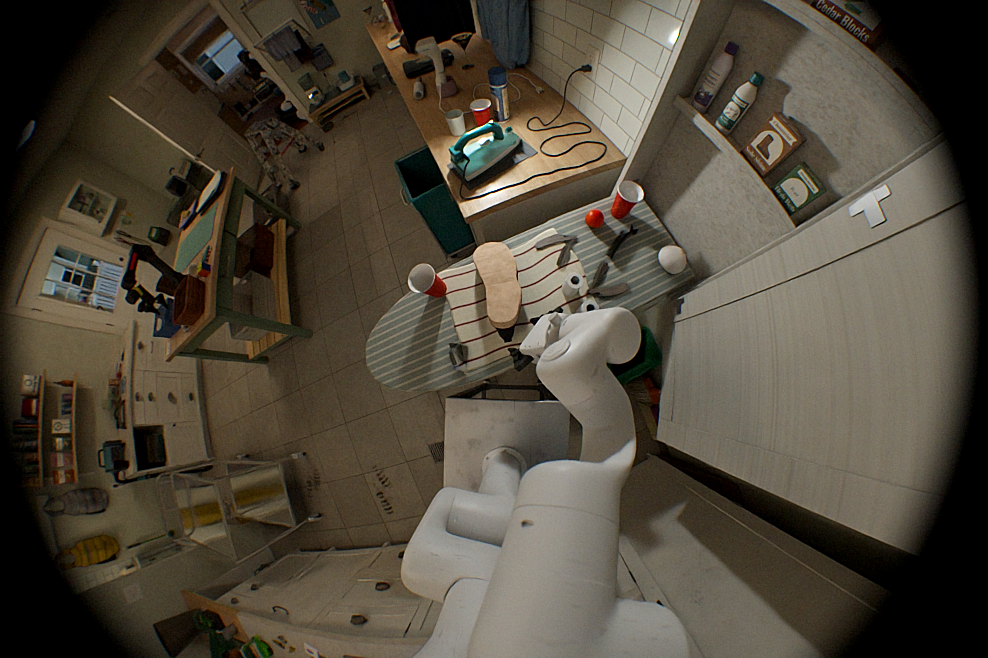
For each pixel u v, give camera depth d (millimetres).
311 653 444
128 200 1463
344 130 2426
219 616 501
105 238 1173
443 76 837
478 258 651
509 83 895
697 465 944
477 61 988
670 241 634
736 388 356
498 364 635
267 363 1828
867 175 124
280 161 1972
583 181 776
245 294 1673
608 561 102
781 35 131
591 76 617
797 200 250
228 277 1126
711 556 421
